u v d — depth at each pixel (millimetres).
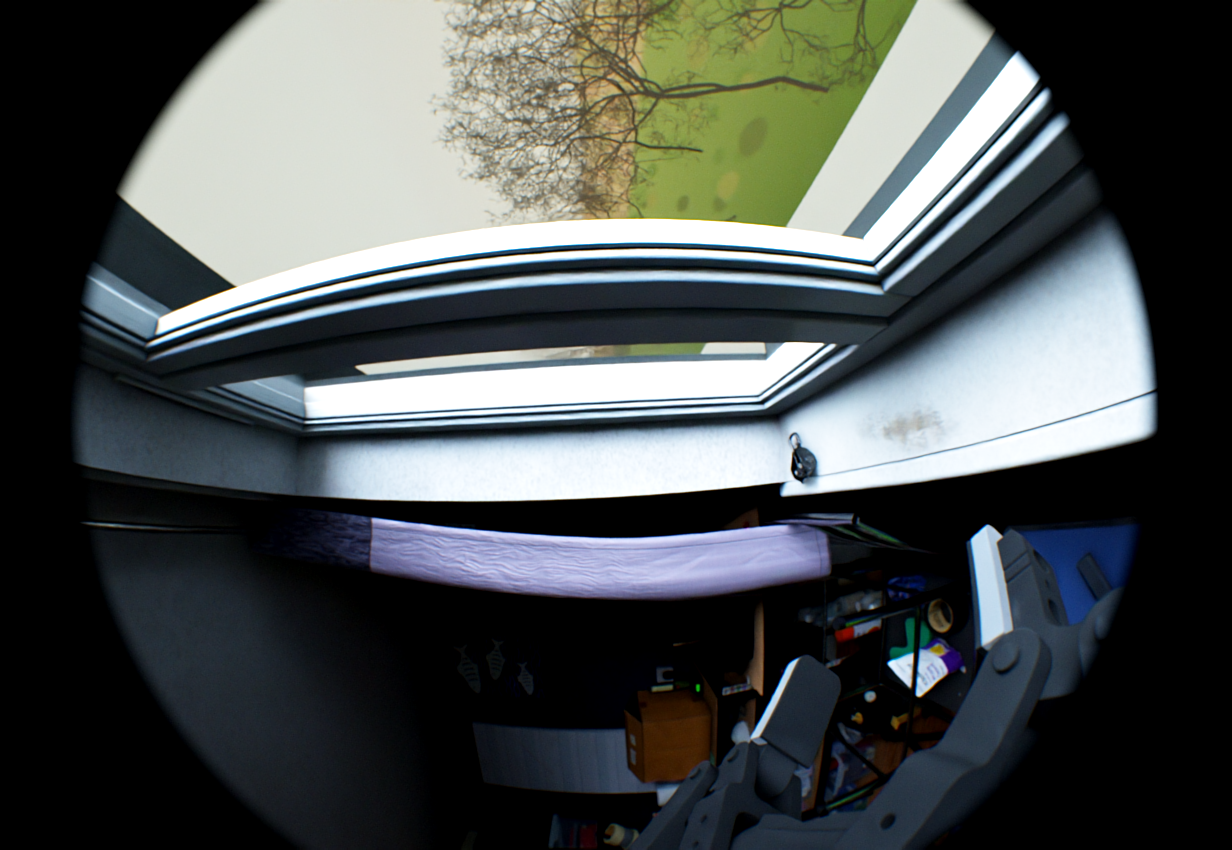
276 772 525
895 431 428
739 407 744
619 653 1706
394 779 1073
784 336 392
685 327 367
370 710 1127
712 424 798
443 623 1706
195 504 588
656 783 1409
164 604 415
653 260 288
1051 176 113
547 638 1715
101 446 225
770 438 794
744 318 353
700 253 285
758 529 717
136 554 372
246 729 509
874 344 413
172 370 312
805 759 75
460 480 754
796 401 693
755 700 1198
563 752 1484
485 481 756
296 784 570
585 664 1686
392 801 980
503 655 1654
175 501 522
